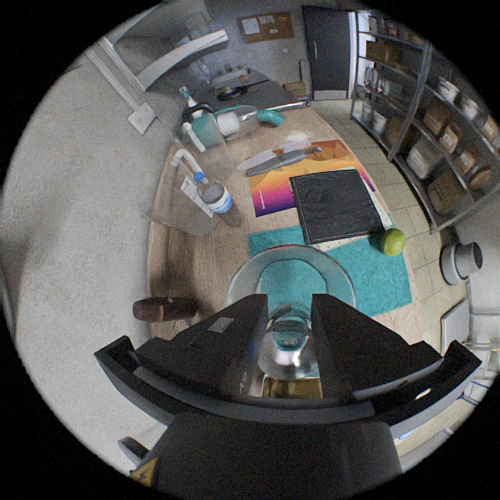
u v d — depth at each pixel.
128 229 0.300
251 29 0.600
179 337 0.055
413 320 0.219
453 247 0.688
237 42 0.819
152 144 0.401
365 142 1.387
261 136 0.473
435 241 0.907
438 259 0.857
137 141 0.324
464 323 0.494
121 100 0.201
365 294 0.268
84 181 0.165
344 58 0.918
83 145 0.136
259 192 0.396
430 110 0.400
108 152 0.220
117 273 0.246
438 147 0.512
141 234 0.344
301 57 1.130
